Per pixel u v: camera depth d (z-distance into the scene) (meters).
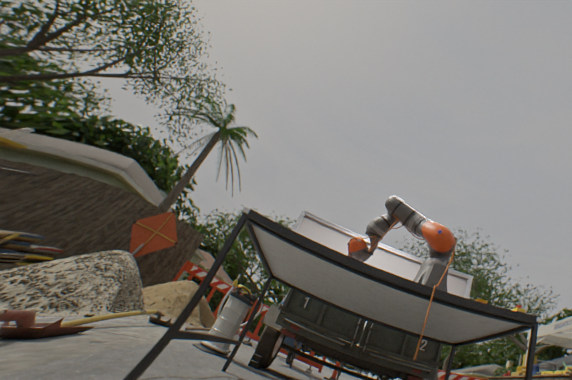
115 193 6.264
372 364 2.530
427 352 2.577
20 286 2.381
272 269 2.229
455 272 2.962
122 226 5.887
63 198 5.978
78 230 5.662
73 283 2.512
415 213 2.030
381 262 2.848
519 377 3.144
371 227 2.053
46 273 2.518
